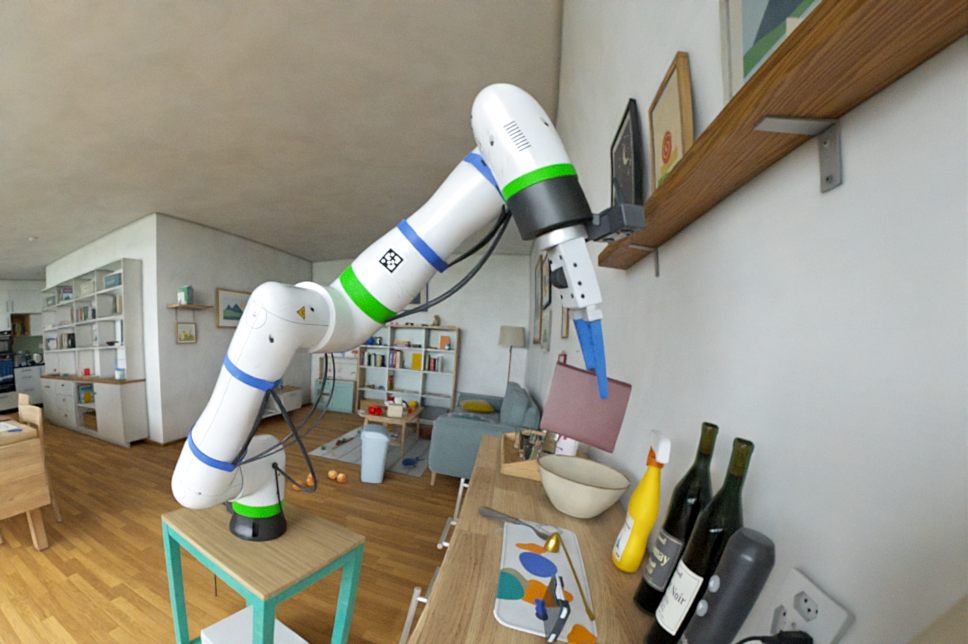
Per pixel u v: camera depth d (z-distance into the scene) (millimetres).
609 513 623
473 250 480
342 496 2763
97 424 4308
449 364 4960
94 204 3024
